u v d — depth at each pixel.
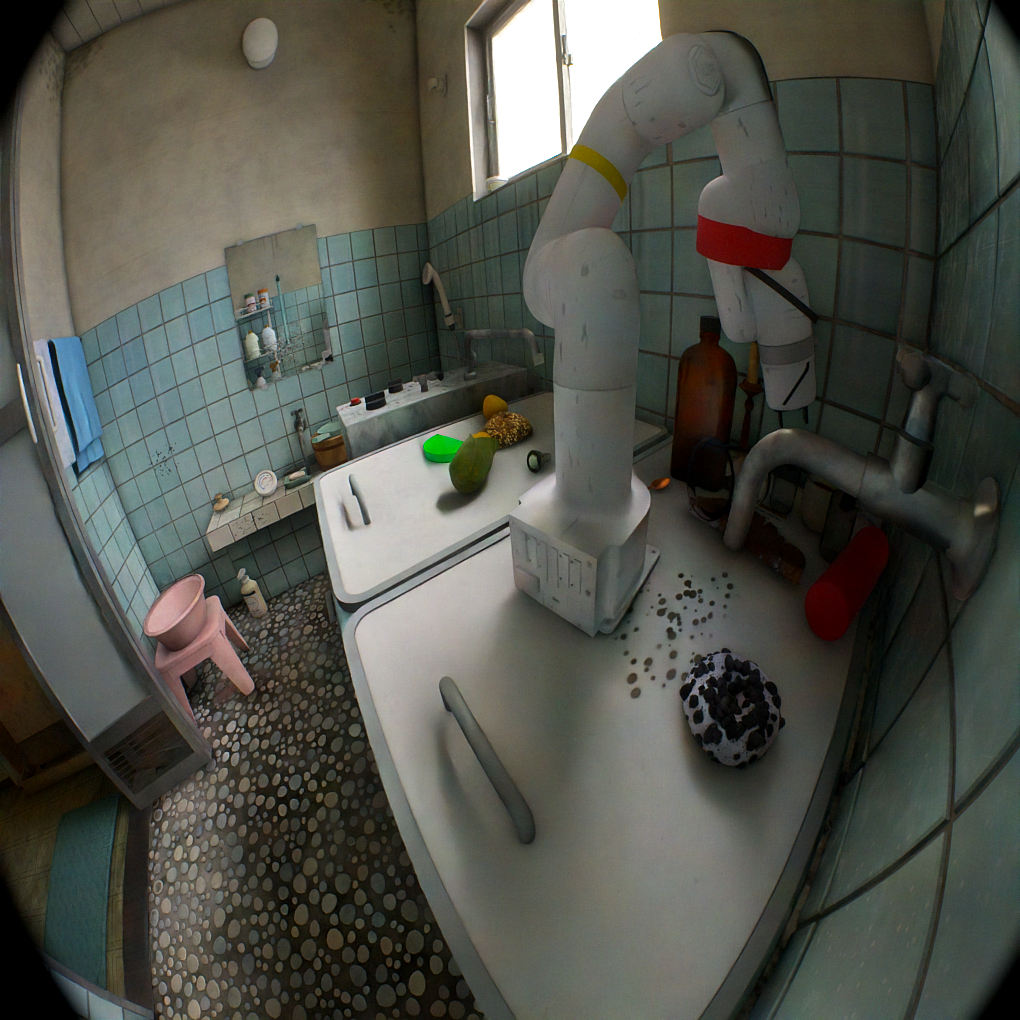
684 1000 0.097
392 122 1.129
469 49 0.828
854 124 0.245
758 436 0.555
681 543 0.407
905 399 0.316
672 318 0.633
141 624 0.803
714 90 0.195
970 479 0.111
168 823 0.504
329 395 1.364
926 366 0.093
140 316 0.731
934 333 0.231
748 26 0.292
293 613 1.251
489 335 0.806
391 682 0.282
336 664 1.061
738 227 0.289
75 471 0.540
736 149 0.249
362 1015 0.335
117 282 0.621
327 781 0.741
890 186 0.240
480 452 0.532
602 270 0.236
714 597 0.331
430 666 0.296
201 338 0.936
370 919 0.496
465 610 0.350
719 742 0.195
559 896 0.154
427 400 0.851
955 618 0.098
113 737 0.434
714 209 0.297
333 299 1.255
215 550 1.016
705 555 0.384
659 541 0.414
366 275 1.309
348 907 0.505
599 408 0.280
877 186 0.257
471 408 0.940
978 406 0.107
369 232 1.253
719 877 0.145
